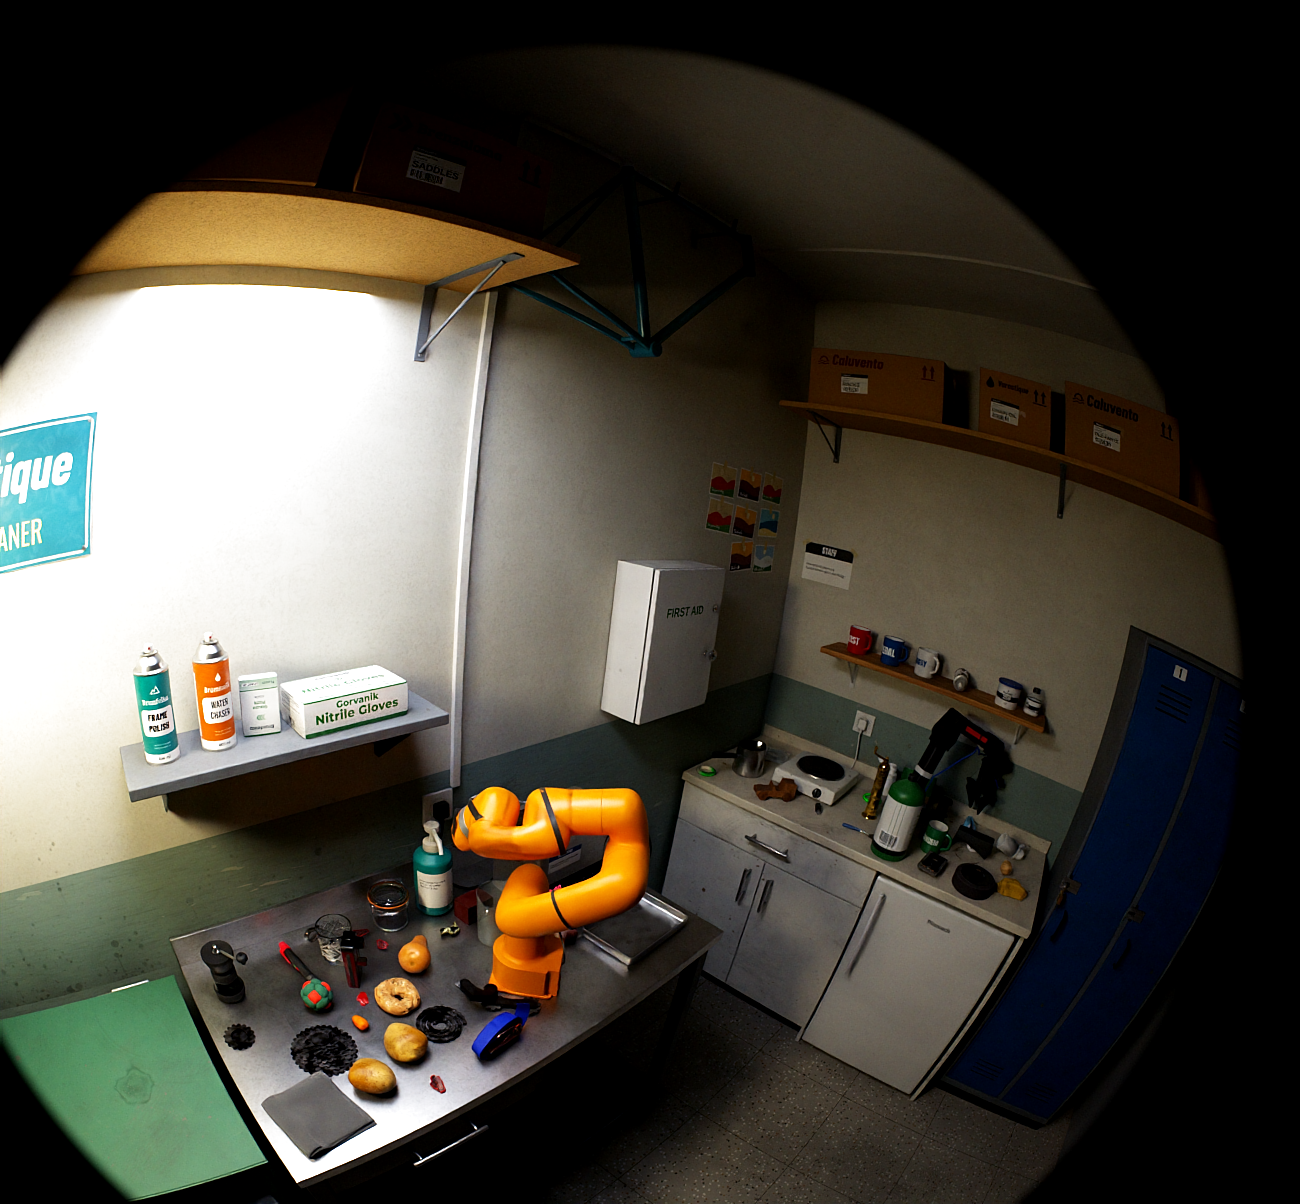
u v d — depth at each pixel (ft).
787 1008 6.626
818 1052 6.436
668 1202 4.450
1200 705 3.079
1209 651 3.642
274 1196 2.250
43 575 2.158
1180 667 3.229
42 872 2.468
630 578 5.242
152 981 3.050
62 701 2.436
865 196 3.212
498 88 2.368
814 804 6.603
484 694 4.741
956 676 5.912
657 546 5.635
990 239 2.986
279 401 2.861
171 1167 1.820
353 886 4.311
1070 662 5.191
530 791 5.470
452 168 1.996
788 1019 6.633
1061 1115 4.401
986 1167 4.091
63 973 2.618
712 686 7.146
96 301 1.742
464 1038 3.371
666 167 3.581
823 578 7.403
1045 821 5.640
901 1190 4.163
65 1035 2.278
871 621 7.046
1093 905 4.110
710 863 7.162
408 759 4.410
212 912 3.507
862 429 6.412
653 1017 7.079
